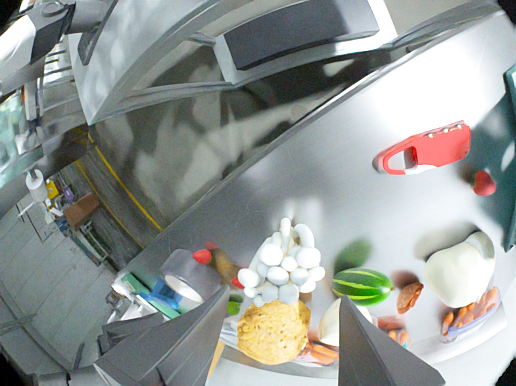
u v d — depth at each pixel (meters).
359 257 0.179
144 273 0.511
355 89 0.115
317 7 0.442
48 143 0.848
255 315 0.233
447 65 0.061
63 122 0.979
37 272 2.968
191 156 1.323
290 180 0.157
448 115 0.080
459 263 0.097
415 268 0.161
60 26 0.063
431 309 0.195
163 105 1.155
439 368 0.163
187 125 1.189
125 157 1.615
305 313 0.237
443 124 0.086
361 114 0.110
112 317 1.045
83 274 4.830
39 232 3.697
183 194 1.583
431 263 0.132
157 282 0.498
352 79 0.744
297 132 0.136
